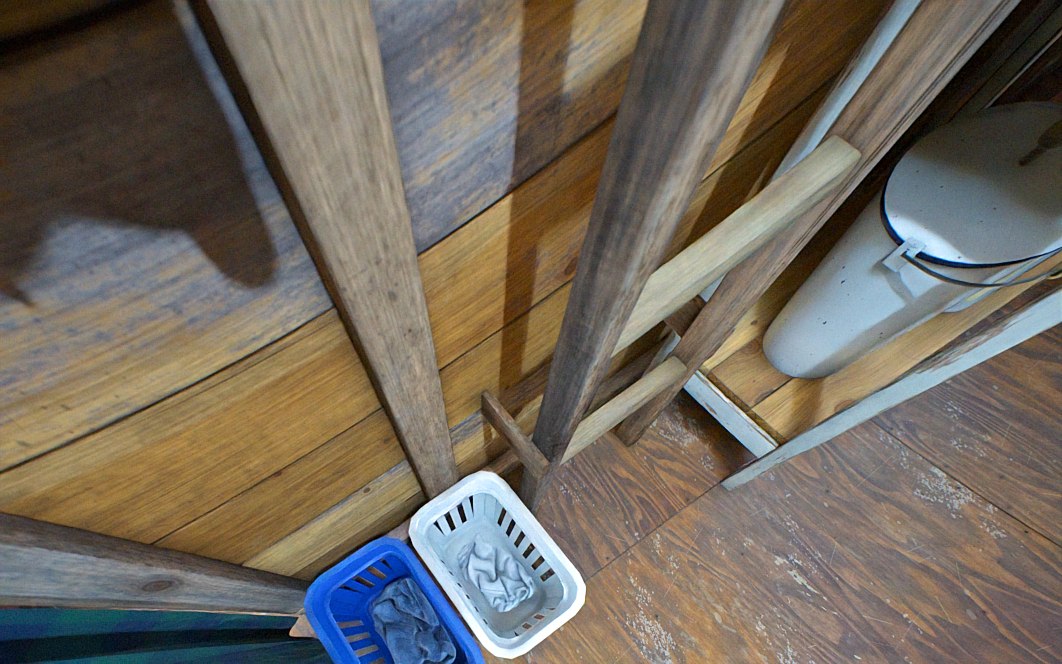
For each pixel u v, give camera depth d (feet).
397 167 0.930
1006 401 3.350
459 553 3.108
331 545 2.649
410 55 0.934
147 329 1.015
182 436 1.296
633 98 0.814
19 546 1.171
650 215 0.889
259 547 2.116
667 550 3.142
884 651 2.922
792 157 1.911
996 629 2.948
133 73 0.751
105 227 0.854
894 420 3.349
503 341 1.937
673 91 0.757
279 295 1.118
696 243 1.426
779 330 2.661
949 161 2.011
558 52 1.128
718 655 2.933
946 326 2.790
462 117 1.078
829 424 2.355
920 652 2.917
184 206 0.888
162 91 0.777
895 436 3.316
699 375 2.856
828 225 3.023
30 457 1.121
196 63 0.776
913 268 2.029
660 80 0.766
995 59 2.894
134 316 0.983
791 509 3.196
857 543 3.114
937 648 2.923
